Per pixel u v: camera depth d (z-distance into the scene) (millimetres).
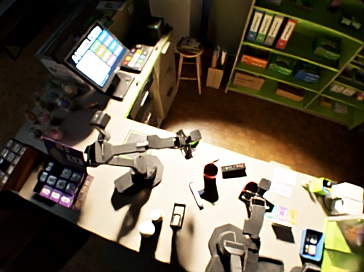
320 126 2343
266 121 2373
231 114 2414
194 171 1169
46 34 3065
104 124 983
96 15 3204
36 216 1723
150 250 1009
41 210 1805
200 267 976
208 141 2280
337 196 948
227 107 2453
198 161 1192
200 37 2932
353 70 1875
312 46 1778
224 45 2675
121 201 1107
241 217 1068
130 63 1446
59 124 1300
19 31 3156
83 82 1335
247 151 2229
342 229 948
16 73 2746
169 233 1041
